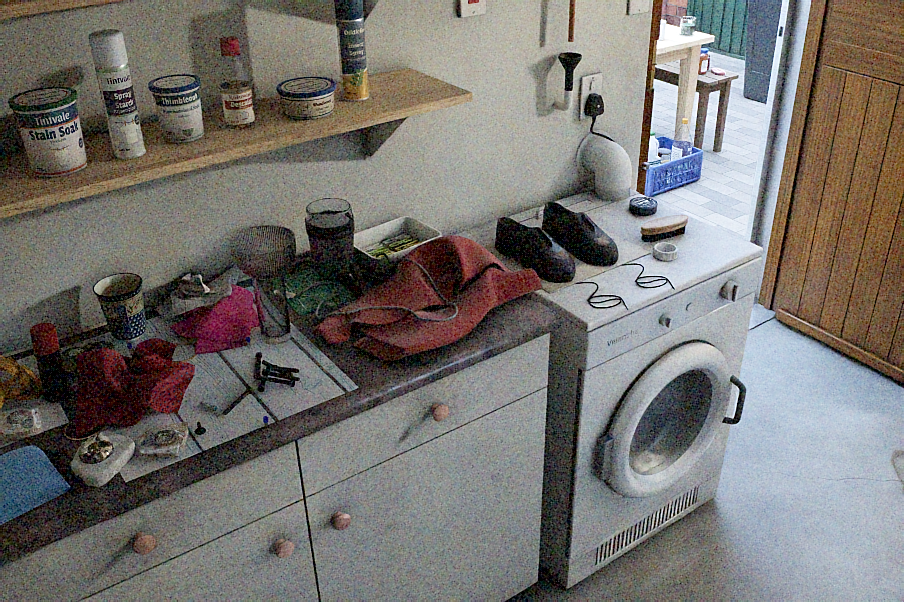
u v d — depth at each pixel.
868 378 3.108
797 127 3.139
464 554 2.002
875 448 2.777
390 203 2.120
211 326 1.750
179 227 1.822
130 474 1.402
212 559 1.557
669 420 2.376
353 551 1.772
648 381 2.047
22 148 1.572
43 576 1.362
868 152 2.899
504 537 2.068
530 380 1.877
